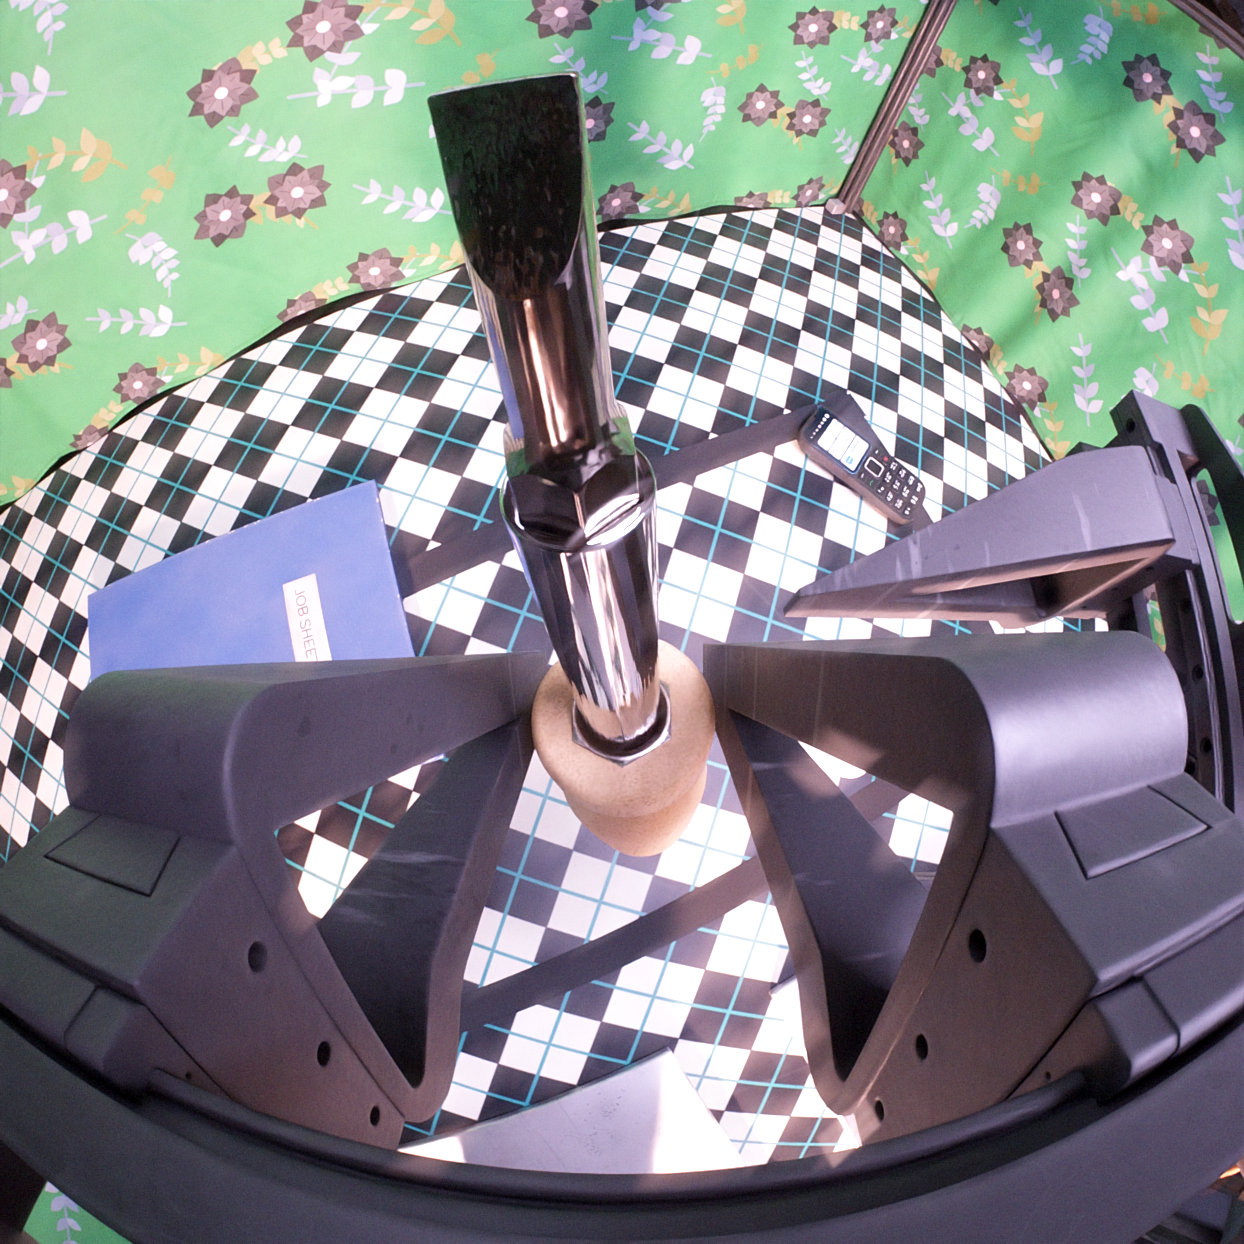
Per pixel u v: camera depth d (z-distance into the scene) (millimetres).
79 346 343
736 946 394
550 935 382
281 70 248
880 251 648
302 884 367
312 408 477
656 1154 324
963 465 549
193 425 458
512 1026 357
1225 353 302
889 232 638
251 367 483
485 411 494
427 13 253
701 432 513
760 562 483
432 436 481
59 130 157
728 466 506
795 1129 347
